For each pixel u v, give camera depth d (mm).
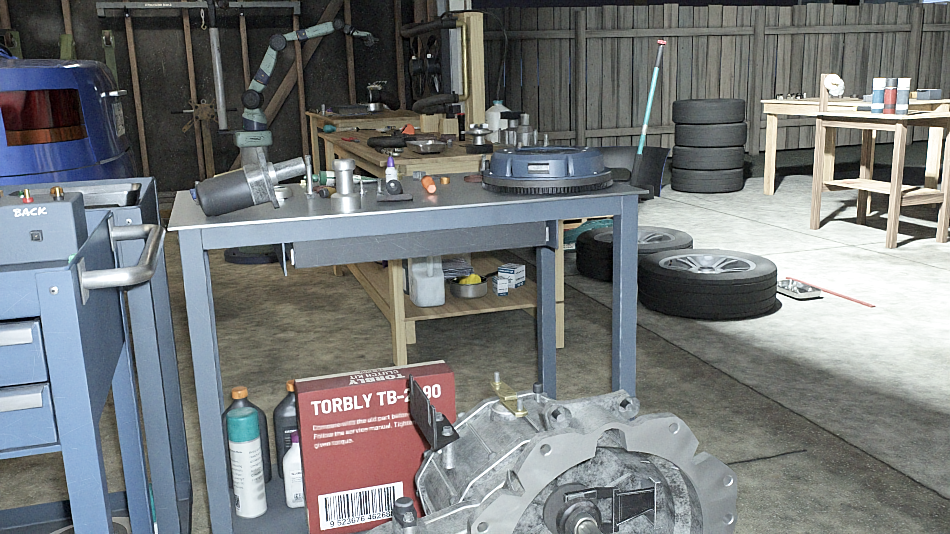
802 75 10786
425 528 1095
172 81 6417
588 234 4677
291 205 1607
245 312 4076
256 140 5094
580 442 1000
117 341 1301
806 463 2361
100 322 1150
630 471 1179
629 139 10242
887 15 10958
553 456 993
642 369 3137
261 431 1882
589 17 9759
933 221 5813
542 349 2168
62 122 2833
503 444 1209
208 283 1881
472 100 3811
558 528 1128
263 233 1468
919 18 10958
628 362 1745
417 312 3256
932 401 2761
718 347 3356
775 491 2212
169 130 6484
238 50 6509
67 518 1908
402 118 4849
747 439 2524
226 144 6629
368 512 1696
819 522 2057
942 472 2286
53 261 1211
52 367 951
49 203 1195
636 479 1186
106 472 2440
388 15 6787
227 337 3688
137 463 1452
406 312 3261
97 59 6233
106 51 5737
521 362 3254
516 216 1602
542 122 9858
